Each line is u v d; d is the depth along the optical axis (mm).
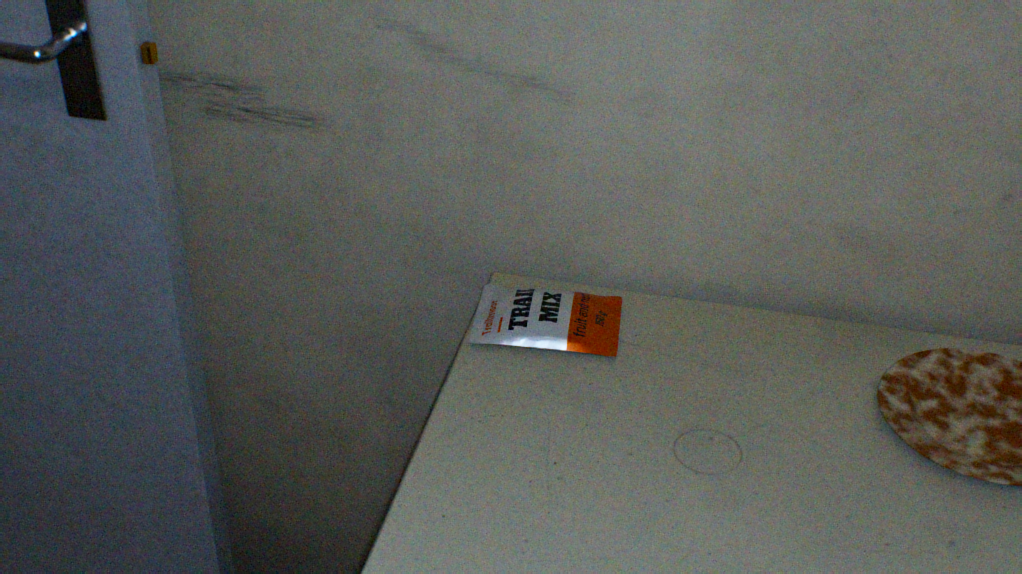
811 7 1116
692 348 1222
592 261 1325
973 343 1239
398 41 1229
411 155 1301
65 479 1533
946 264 1231
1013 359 1187
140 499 1522
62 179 1263
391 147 1301
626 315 1268
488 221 1326
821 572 970
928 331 1279
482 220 1327
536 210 1304
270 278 1440
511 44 1203
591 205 1285
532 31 1190
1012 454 1088
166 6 1266
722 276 1298
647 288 1328
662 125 1215
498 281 1318
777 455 1088
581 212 1293
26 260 1339
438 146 1287
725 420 1127
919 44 1113
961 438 1105
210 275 1458
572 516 1017
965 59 1111
